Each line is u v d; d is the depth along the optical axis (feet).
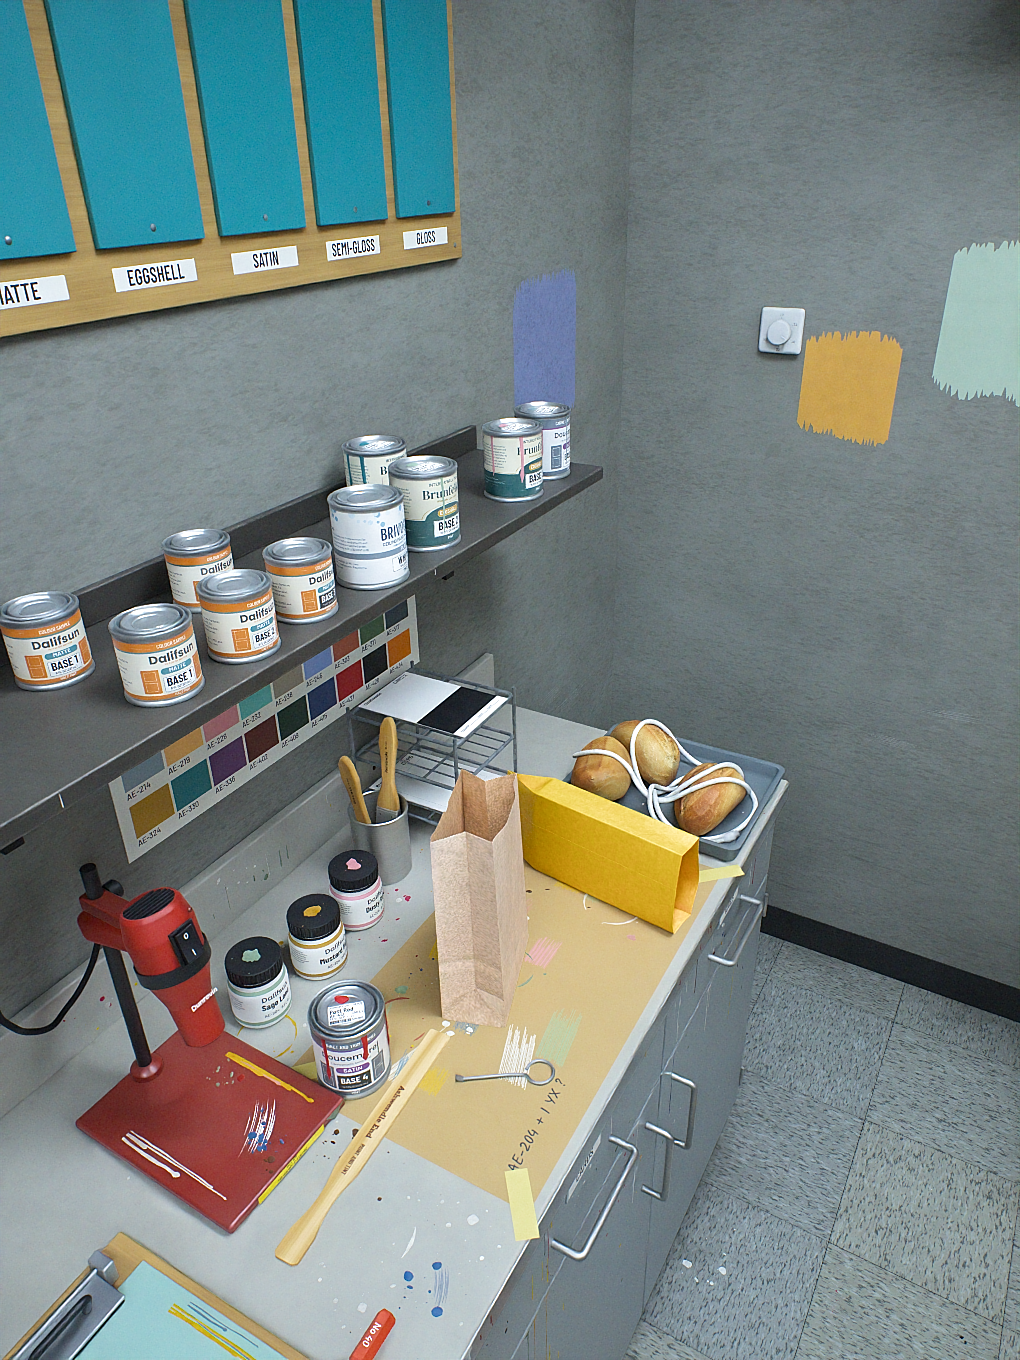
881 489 6.340
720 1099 6.024
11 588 3.170
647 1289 5.345
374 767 5.159
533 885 4.617
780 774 5.223
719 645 7.448
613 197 6.181
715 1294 5.784
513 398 5.670
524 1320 3.432
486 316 5.228
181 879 4.172
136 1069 3.617
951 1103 6.901
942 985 7.726
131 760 2.716
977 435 5.915
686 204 6.198
